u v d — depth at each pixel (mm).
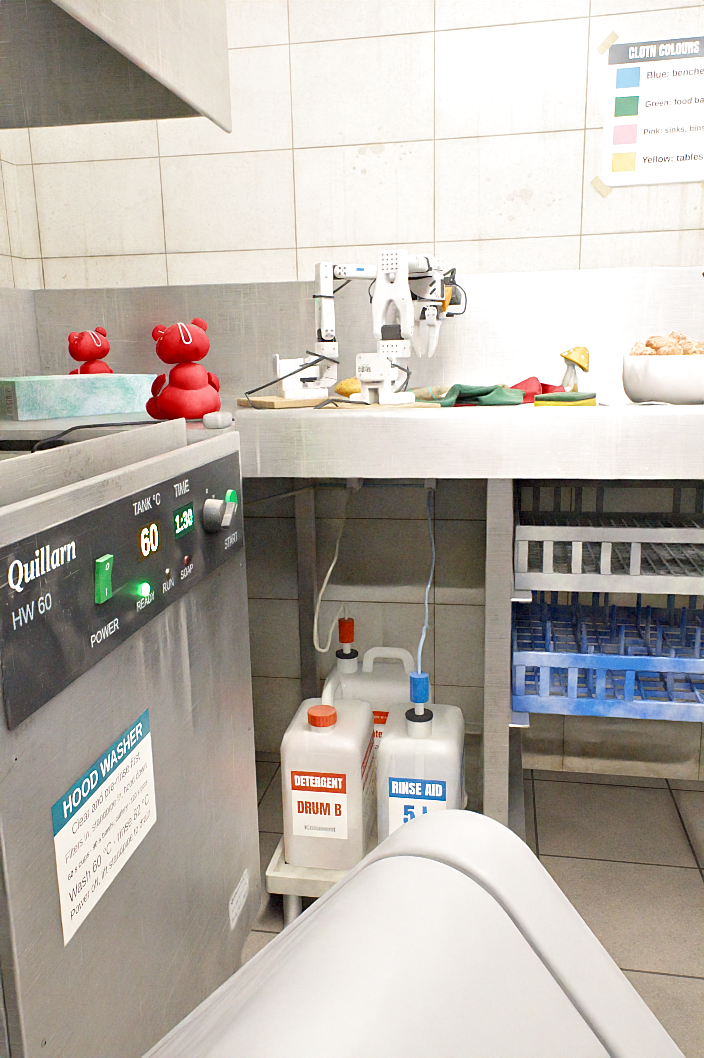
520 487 1769
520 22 1709
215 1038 206
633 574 1279
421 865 244
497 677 1303
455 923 225
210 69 1031
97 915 800
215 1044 196
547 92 1727
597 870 1648
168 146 1879
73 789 749
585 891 1587
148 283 1952
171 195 1901
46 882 709
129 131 1887
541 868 264
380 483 1956
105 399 1531
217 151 1863
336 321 1872
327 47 1781
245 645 1248
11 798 655
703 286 1730
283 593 2055
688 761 1968
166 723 956
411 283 1595
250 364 1926
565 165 1749
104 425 1281
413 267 1453
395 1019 194
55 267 1982
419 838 259
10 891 657
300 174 1843
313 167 1835
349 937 216
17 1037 682
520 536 1296
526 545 1298
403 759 1419
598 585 1292
